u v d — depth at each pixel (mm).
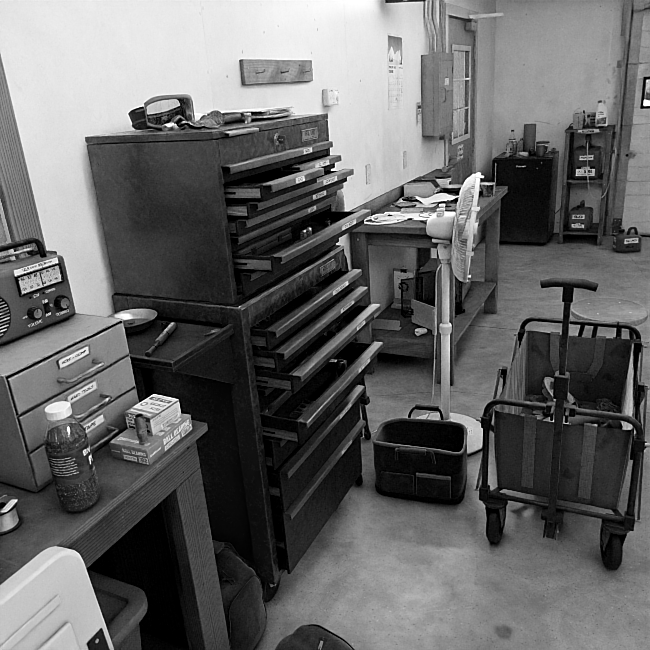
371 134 3601
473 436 2929
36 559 1005
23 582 957
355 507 2553
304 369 1737
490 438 2968
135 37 1879
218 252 1638
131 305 1830
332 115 3124
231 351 1721
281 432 1811
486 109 6180
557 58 6059
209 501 2023
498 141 6560
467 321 3749
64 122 1678
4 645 921
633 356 2625
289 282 1887
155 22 1949
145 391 1940
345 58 3195
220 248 1631
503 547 2279
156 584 1684
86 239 1785
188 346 1592
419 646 1905
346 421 2290
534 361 2792
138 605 1453
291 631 1991
